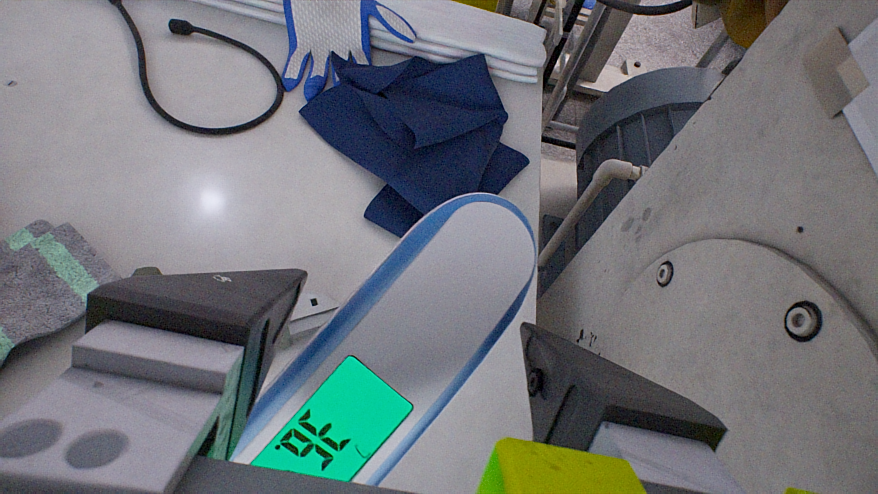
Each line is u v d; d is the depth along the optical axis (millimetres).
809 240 209
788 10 256
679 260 292
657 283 311
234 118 461
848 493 165
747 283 231
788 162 231
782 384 199
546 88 1770
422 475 322
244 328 80
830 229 200
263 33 537
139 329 78
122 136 424
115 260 362
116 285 81
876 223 182
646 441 89
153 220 386
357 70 489
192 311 80
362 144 461
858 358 171
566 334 463
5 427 60
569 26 1077
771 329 211
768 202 238
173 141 432
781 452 193
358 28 529
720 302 247
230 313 83
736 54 2186
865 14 209
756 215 244
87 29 487
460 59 562
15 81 434
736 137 273
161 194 400
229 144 443
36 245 346
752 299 226
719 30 2281
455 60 561
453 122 486
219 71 491
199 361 75
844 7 221
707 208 285
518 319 401
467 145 491
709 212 283
